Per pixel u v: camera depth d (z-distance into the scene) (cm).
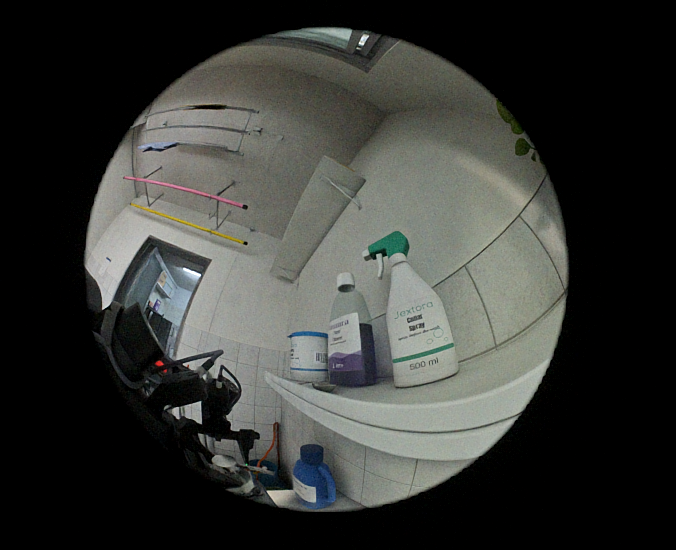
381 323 32.4
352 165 89.9
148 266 71.0
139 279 58.4
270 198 119.8
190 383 6.7
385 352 28.0
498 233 12.1
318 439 29.9
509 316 8.5
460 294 17.7
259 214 132.6
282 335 104.9
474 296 15.2
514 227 9.0
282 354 96.1
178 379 6.2
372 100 49.0
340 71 25.8
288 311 119.1
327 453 22.8
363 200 59.7
